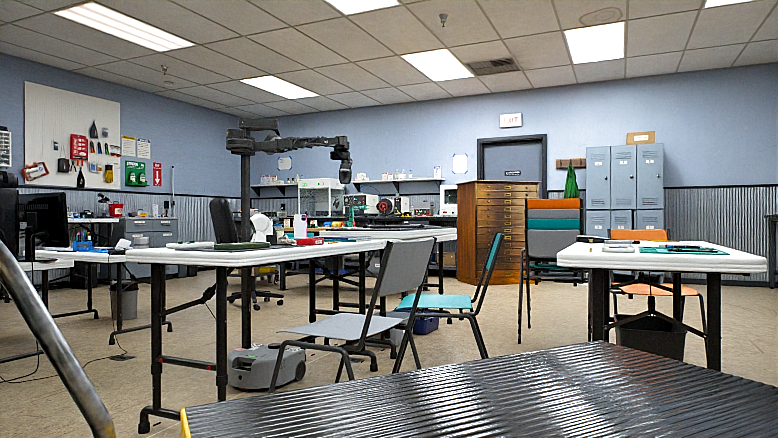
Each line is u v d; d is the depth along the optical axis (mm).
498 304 4976
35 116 5970
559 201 3269
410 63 6086
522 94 7358
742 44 5477
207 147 8489
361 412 571
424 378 692
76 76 6442
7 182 2733
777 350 3209
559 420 548
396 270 1662
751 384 662
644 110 6694
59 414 2190
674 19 4783
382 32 5091
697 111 6441
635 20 4805
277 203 9187
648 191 6196
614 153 6353
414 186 8077
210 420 549
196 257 1804
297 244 2283
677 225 6522
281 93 7521
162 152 7653
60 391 2485
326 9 4528
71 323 4127
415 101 8044
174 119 7860
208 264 1780
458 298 2521
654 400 605
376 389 650
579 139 7035
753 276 6186
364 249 2578
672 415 559
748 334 3654
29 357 3105
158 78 6712
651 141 6274
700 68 6350
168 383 2601
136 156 7241
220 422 546
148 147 7425
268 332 3772
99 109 6705
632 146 6267
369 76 6652
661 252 1668
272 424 538
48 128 6106
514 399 610
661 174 6136
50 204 2850
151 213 7447
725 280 6300
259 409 582
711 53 5773
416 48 5570
